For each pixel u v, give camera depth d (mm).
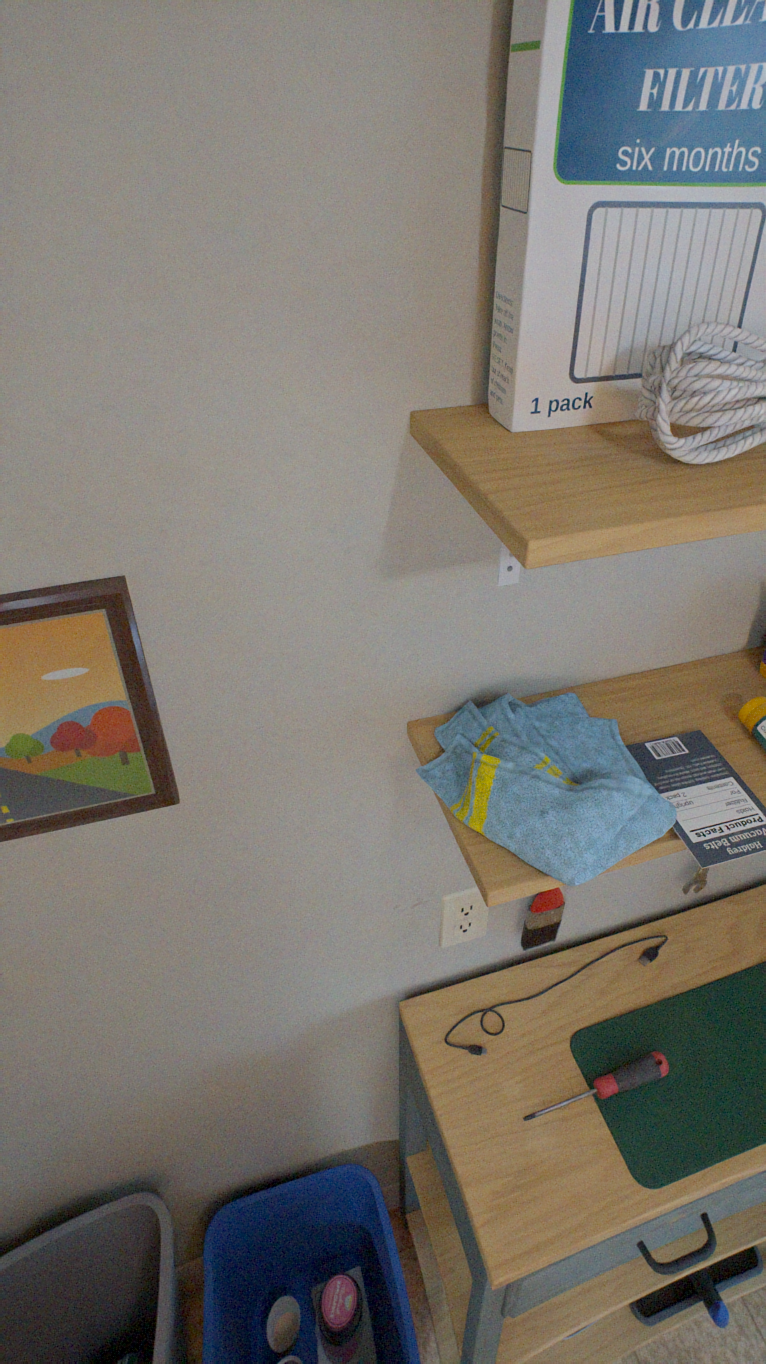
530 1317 1156
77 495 551
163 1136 1135
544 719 741
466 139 496
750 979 1092
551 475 501
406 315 553
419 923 1009
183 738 708
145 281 486
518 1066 997
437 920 1018
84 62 417
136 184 453
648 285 523
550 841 610
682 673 858
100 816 707
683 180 487
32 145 428
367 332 551
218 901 856
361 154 482
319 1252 1484
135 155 444
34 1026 884
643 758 735
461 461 517
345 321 542
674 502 471
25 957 810
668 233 506
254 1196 1288
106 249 468
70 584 585
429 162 498
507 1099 962
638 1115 941
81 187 445
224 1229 1277
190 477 570
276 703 720
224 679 685
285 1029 1057
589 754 701
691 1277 1393
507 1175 888
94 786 691
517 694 818
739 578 824
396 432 602
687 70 451
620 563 757
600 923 1167
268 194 479
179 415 542
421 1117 1119
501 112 493
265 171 471
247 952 927
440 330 567
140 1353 1245
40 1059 925
